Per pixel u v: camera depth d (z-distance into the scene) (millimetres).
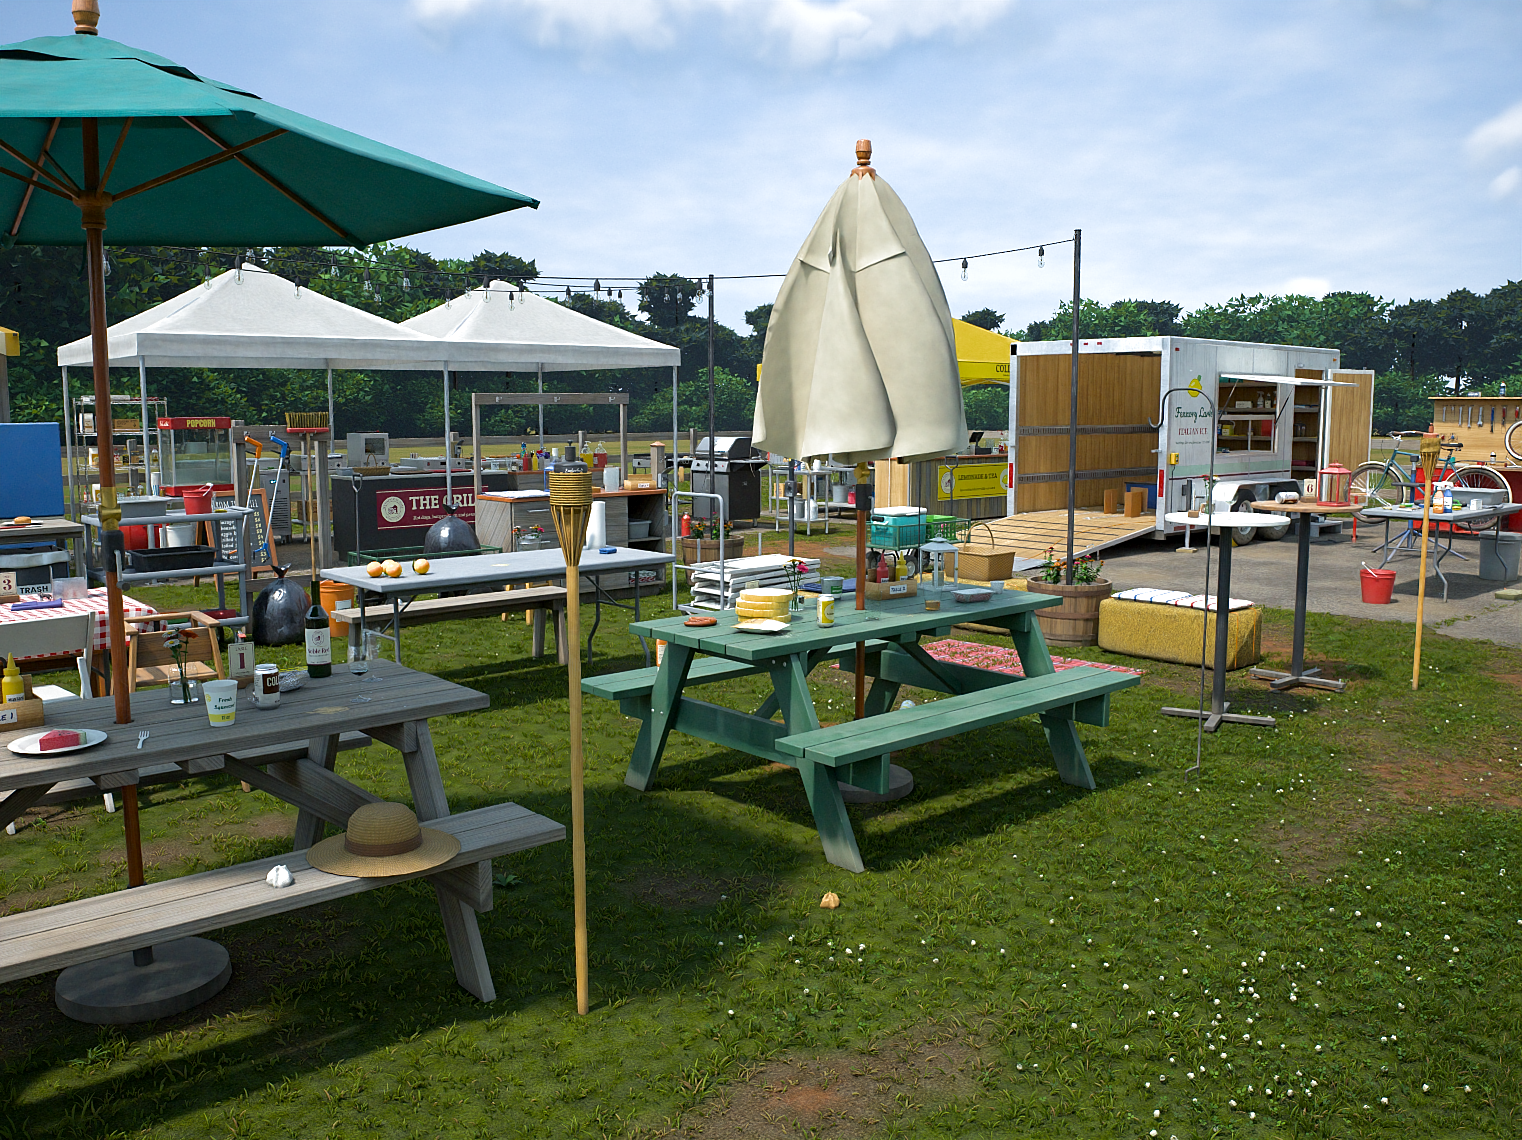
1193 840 4547
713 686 7171
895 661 5934
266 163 3655
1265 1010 3266
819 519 15544
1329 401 15820
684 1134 2724
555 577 6773
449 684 3776
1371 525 16790
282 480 14423
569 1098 2869
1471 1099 2807
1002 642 8472
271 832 4681
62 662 6003
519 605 7715
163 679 5010
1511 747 5752
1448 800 4983
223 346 11537
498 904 4008
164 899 2840
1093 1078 2944
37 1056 3012
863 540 5123
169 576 7871
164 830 4690
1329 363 15892
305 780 4084
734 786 5277
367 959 3596
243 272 12941
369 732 3654
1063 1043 3091
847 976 3500
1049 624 8328
